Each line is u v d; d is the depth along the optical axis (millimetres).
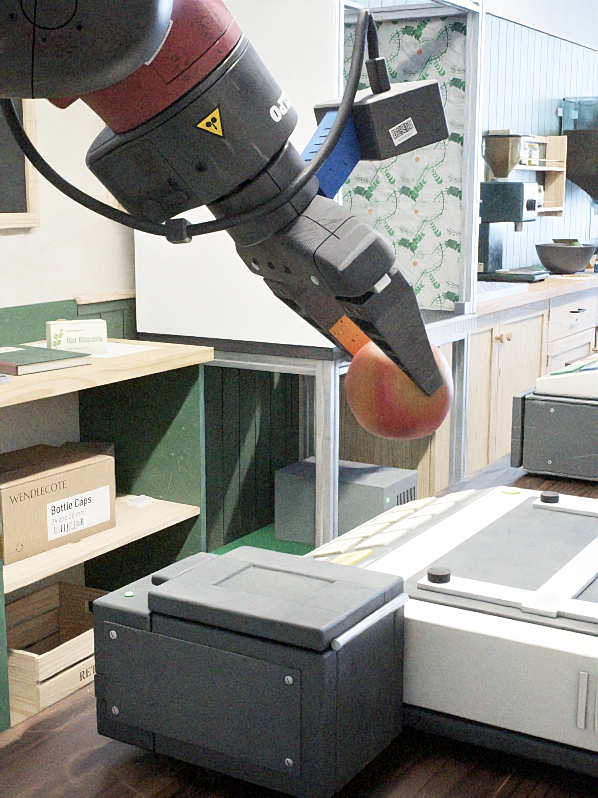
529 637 739
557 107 5984
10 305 2789
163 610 733
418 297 3651
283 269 624
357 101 603
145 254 3016
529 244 5821
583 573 838
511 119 5436
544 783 749
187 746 741
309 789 696
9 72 421
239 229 599
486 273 4929
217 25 548
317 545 2905
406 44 3534
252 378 3744
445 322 3316
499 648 744
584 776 758
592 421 1473
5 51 413
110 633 758
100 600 765
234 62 556
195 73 542
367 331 615
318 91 2680
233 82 553
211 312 2938
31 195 2782
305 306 673
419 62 3522
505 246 5531
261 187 583
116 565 3019
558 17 5969
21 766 769
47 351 2531
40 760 777
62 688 2527
